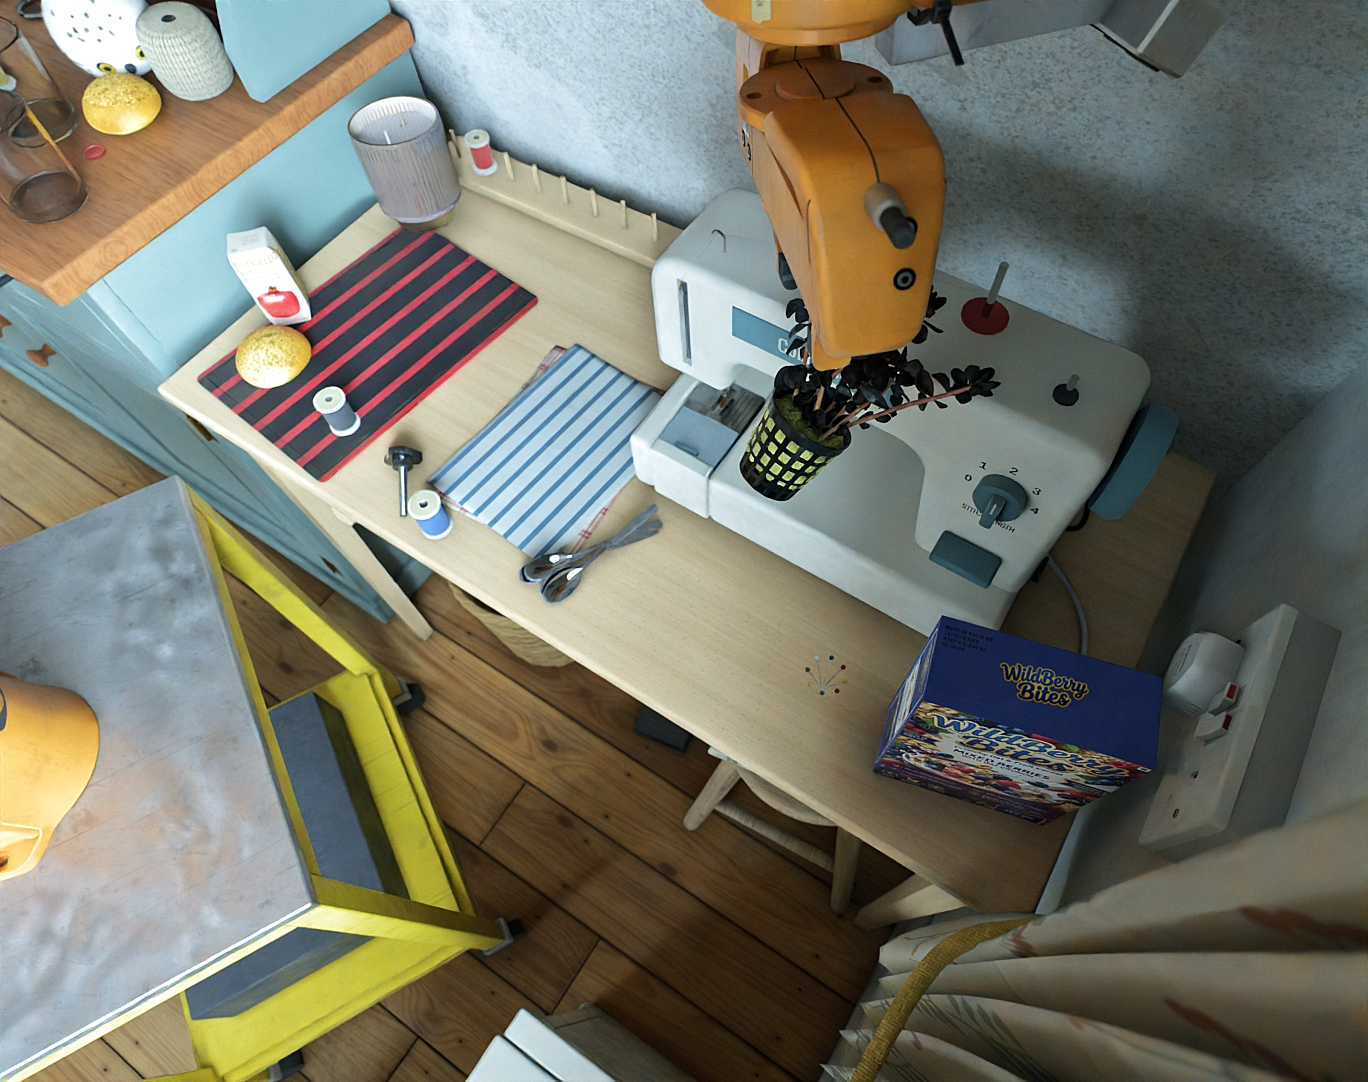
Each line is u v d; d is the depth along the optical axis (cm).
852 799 67.6
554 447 84.1
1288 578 58.9
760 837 136.5
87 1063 122.7
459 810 139.2
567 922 130.8
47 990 62.0
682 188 97.1
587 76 91.7
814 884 133.0
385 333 91.6
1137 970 19.6
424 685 149.7
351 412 84.1
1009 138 70.5
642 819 138.1
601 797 139.9
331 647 117.7
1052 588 76.2
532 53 93.5
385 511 81.1
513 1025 84.4
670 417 76.6
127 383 114.9
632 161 98.2
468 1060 122.1
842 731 70.2
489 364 89.6
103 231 80.3
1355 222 60.8
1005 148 71.4
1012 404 52.2
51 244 79.5
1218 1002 16.6
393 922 81.4
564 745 144.2
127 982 62.2
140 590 77.7
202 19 85.7
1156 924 20.2
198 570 78.6
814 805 67.8
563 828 137.6
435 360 89.6
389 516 80.8
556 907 131.9
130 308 86.9
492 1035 123.6
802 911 131.1
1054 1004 28.0
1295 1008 14.1
